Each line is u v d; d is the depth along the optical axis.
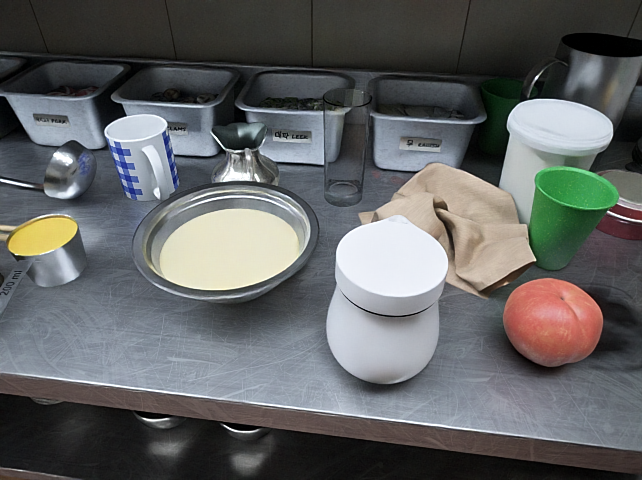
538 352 0.417
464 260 0.538
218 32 0.801
